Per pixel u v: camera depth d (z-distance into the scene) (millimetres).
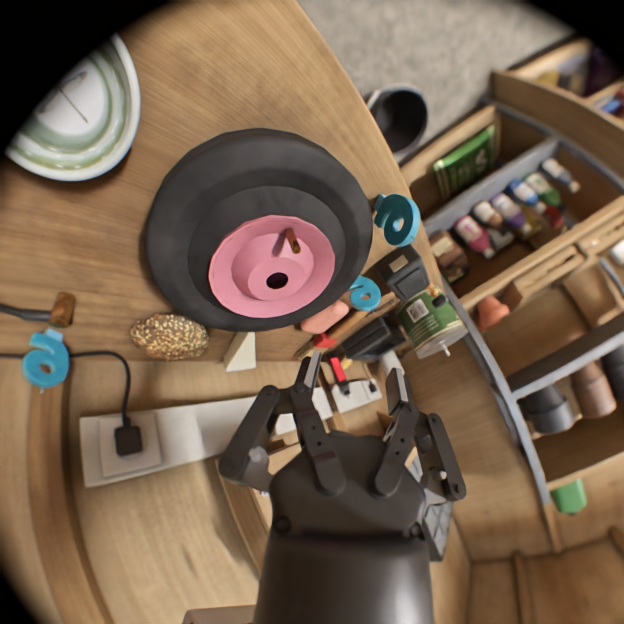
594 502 511
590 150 261
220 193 91
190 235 107
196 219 99
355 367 915
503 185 532
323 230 150
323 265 193
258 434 89
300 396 112
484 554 825
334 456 83
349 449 95
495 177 494
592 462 362
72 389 153
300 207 124
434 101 459
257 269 150
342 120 95
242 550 244
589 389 410
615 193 283
